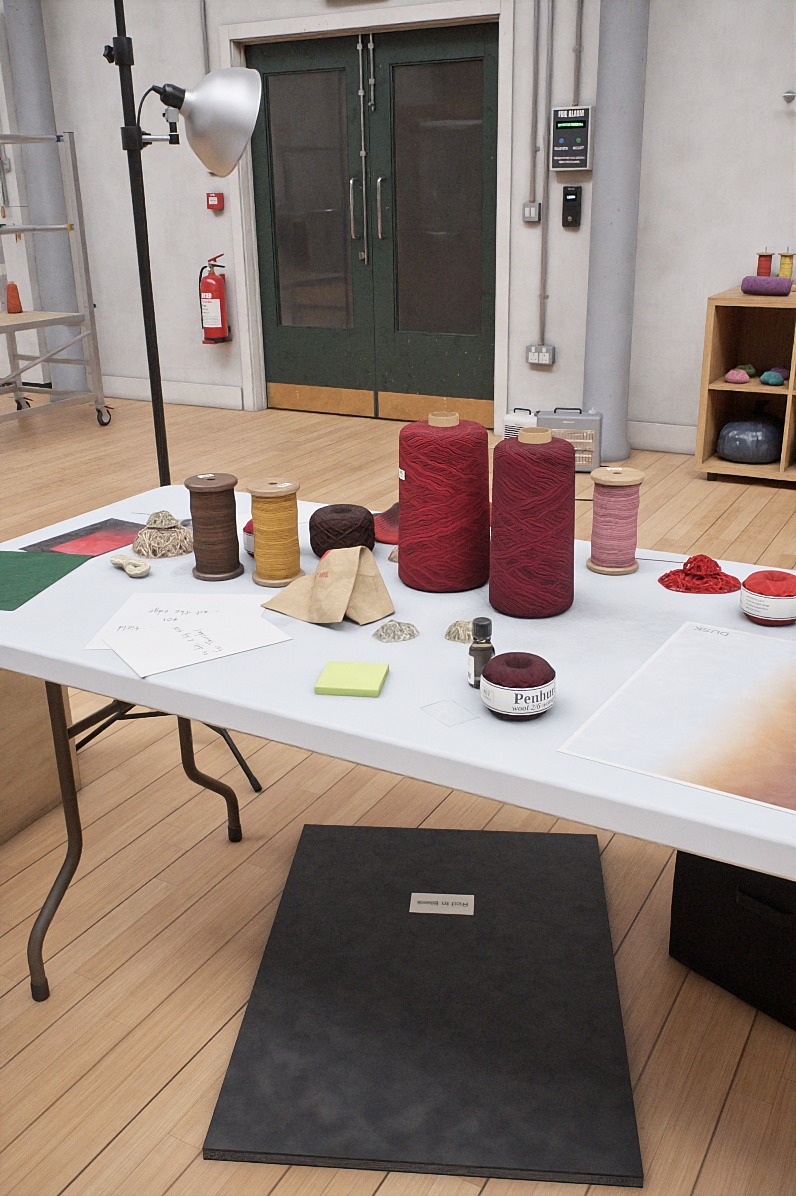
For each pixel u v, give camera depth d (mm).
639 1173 1508
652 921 2053
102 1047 1778
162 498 2118
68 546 1843
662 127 5073
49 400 7222
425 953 1946
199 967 1956
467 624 1441
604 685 1301
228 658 1396
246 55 6105
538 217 5464
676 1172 1535
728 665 1346
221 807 2458
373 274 6156
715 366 4893
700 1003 1847
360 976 1893
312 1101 1637
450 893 2108
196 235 6543
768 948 1777
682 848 1050
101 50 6451
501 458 1448
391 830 2317
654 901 2110
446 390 6166
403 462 1570
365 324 6284
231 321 6620
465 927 2012
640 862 2231
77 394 6403
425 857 2222
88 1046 1781
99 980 1929
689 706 1244
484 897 2095
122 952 1998
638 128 4887
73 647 1439
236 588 1638
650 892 2137
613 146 4894
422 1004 1826
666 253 5246
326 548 1729
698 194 5090
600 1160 1529
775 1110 1633
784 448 4763
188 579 1679
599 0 5031
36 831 2380
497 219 5602
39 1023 1832
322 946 1969
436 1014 1803
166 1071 1728
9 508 4794
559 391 5736
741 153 4945
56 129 6802
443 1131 1581
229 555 1667
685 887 1883
